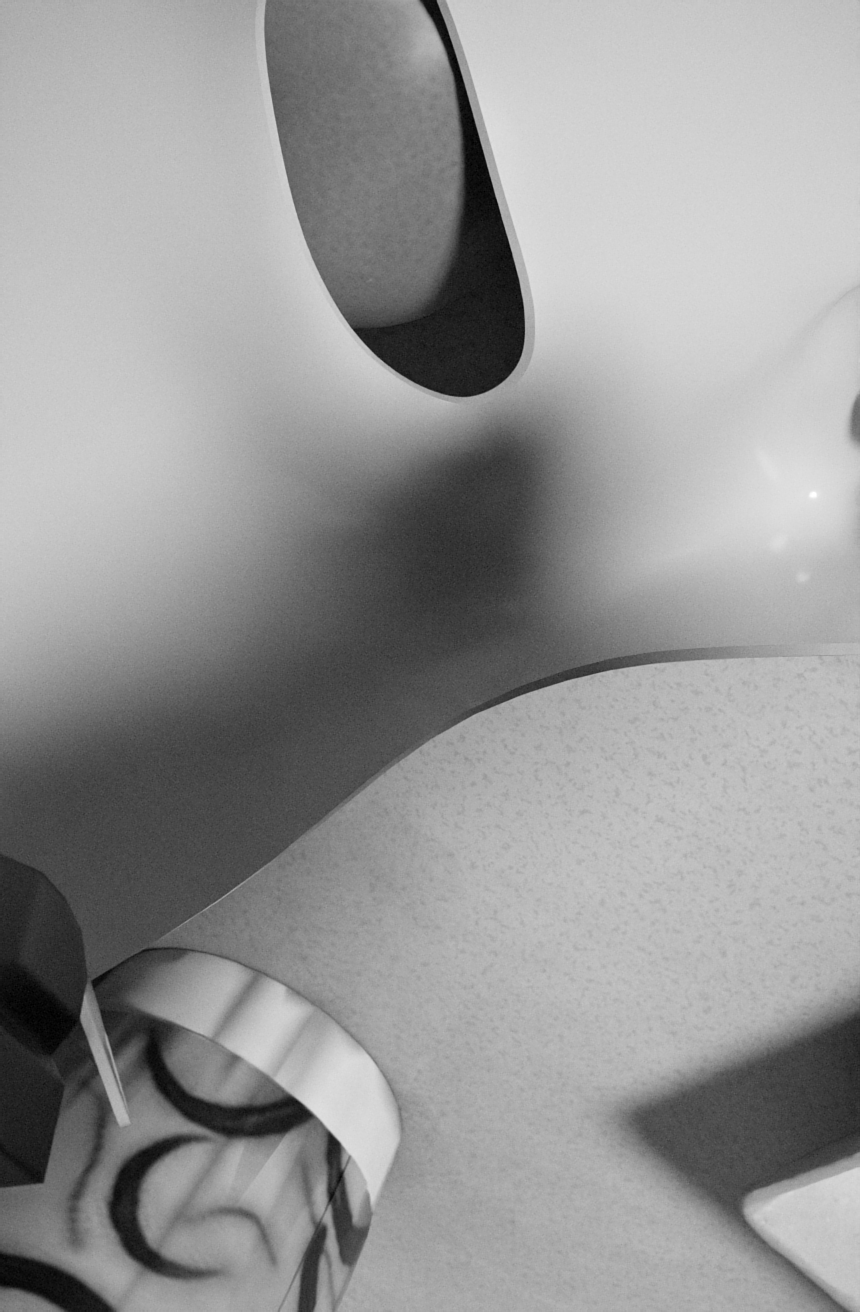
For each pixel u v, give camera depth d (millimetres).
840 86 129
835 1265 213
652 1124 238
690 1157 240
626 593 147
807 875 197
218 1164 225
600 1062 235
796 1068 218
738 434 149
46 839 143
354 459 131
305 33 121
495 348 173
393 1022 250
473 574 141
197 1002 249
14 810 143
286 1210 229
